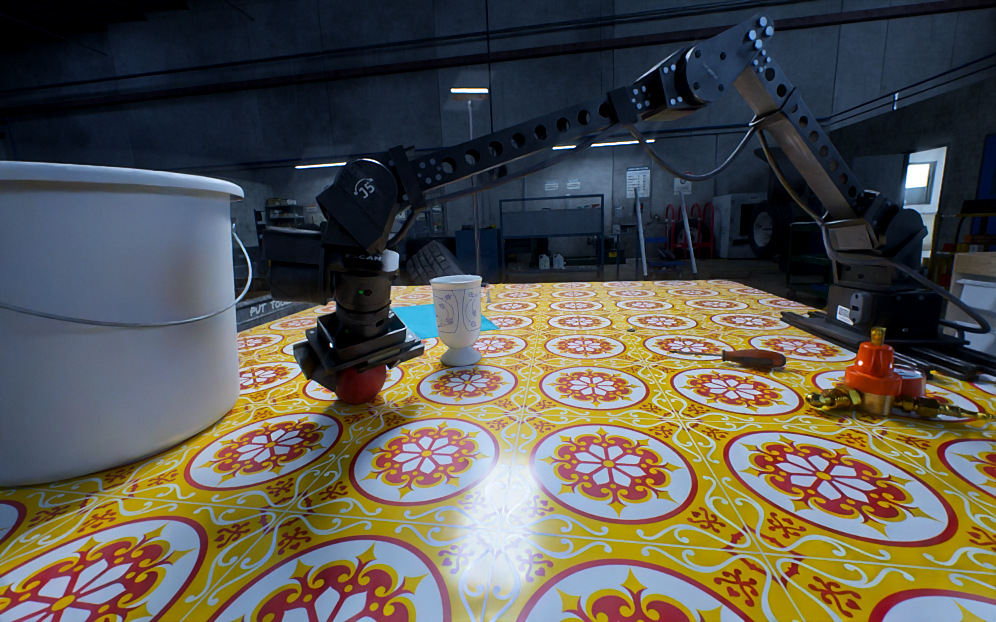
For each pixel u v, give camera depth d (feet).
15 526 0.973
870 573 0.743
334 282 1.328
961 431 1.197
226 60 36.958
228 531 0.924
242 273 7.472
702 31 30.420
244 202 35.075
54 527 0.963
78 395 1.100
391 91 35.259
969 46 28.687
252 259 33.015
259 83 36.255
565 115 1.368
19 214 0.972
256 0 35.564
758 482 1.010
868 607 0.679
